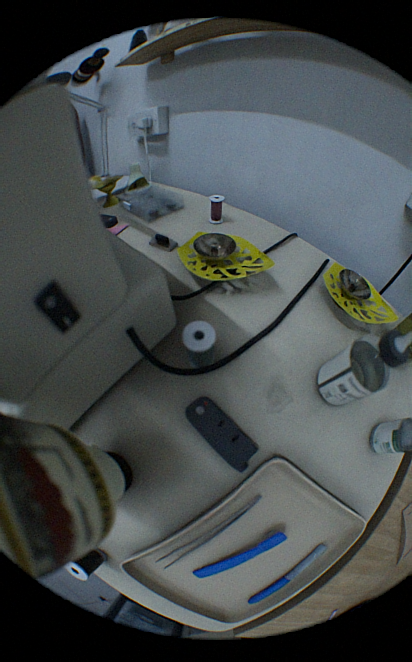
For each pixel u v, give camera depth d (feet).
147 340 0.519
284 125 0.604
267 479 0.416
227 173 1.101
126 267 0.408
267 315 0.693
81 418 0.475
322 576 0.195
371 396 0.543
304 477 0.369
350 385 0.397
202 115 0.775
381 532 0.237
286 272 0.812
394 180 0.454
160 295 0.448
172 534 0.321
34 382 0.253
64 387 0.337
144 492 0.388
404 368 0.595
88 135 1.504
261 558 0.268
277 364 0.603
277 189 0.977
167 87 0.608
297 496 0.383
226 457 0.422
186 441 0.478
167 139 1.094
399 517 0.249
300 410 0.529
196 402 0.492
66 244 0.195
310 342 0.646
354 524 0.283
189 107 0.745
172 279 0.762
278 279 0.787
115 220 0.974
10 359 0.188
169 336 0.636
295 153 0.717
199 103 0.690
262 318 0.686
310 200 0.890
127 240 0.903
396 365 0.295
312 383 0.572
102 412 0.495
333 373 0.463
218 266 0.717
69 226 0.183
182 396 0.543
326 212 0.875
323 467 0.434
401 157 0.334
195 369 0.527
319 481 0.411
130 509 0.351
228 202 1.305
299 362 0.608
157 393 0.542
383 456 0.422
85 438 0.445
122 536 0.290
